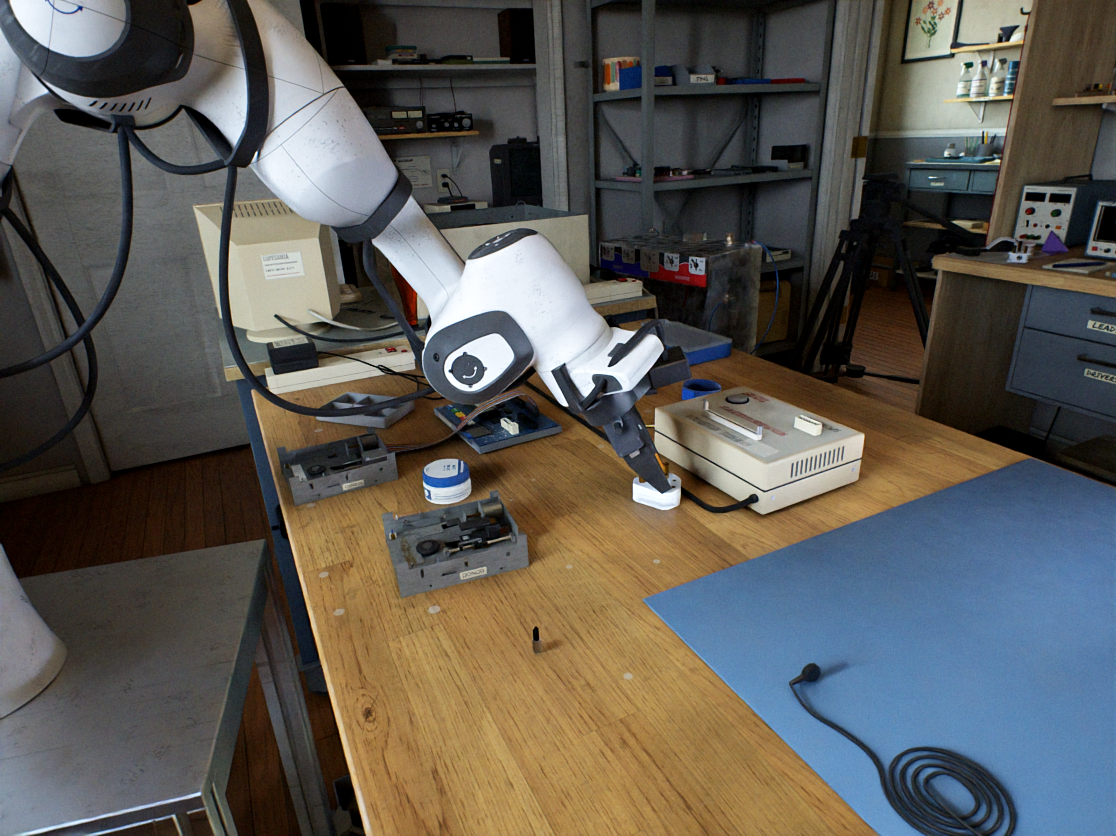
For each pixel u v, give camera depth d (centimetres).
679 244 206.6
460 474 81.0
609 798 44.7
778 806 43.6
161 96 55.9
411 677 55.5
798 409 86.0
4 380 242.4
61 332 245.2
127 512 241.9
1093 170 217.6
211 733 59.9
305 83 56.9
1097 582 62.2
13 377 243.3
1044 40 188.8
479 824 43.4
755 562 67.5
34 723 61.9
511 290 64.6
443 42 340.1
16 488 253.6
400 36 330.9
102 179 238.3
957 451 88.0
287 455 90.5
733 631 58.5
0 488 251.4
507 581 66.8
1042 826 41.4
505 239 64.6
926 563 66.1
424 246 73.3
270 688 93.1
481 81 352.0
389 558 71.4
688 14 309.9
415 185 356.0
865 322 421.6
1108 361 167.9
